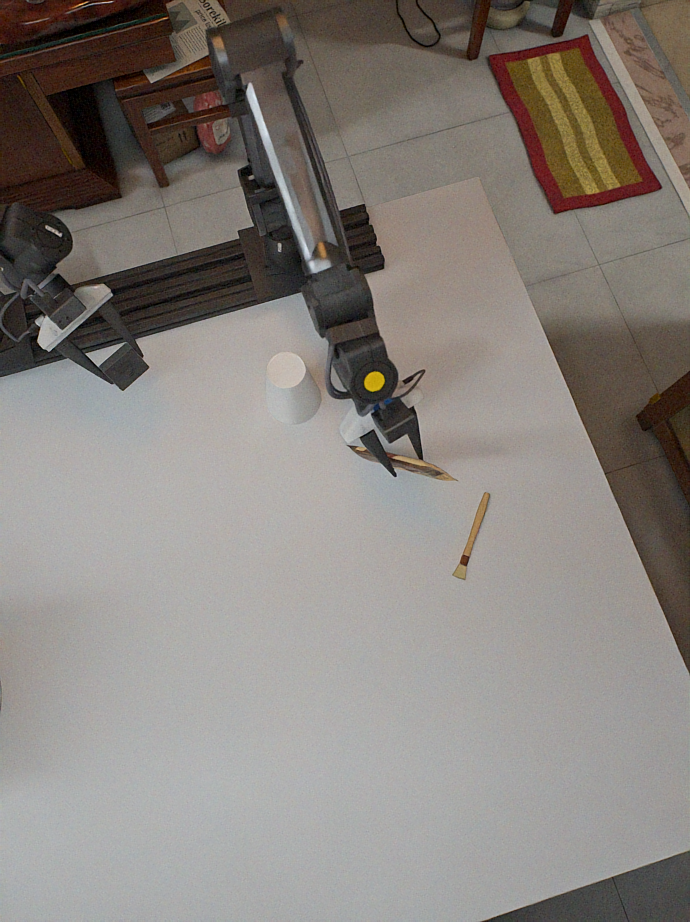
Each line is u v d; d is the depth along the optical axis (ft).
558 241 6.473
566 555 3.258
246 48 2.212
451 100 6.950
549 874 2.894
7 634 3.226
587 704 3.074
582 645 3.144
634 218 6.520
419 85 7.011
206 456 3.440
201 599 3.247
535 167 6.666
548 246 6.462
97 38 5.017
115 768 3.053
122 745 3.078
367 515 3.336
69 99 6.764
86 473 3.433
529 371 3.520
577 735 3.040
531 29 7.170
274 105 2.272
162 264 3.635
